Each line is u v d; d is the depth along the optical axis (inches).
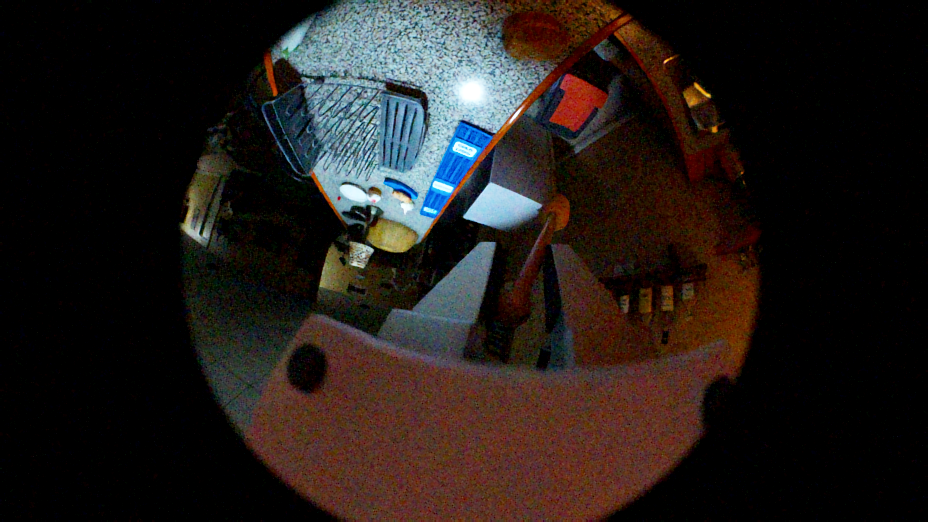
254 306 41.84
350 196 29.74
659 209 23.11
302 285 104.25
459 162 19.07
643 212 26.93
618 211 33.36
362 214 39.36
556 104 23.56
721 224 9.29
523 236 69.01
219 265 44.19
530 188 36.78
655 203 24.03
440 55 7.13
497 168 34.75
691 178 14.20
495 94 10.23
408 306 262.46
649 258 24.72
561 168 55.36
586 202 43.38
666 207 21.47
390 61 7.22
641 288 22.61
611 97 26.23
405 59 7.25
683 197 17.37
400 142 15.38
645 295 21.34
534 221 44.86
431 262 138.71
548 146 43.59
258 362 18.42
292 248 103.10
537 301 53.17
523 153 38.51
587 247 40.84
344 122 13.01
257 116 7.84
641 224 27.30
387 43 5.52
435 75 8.91
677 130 9.46
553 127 30.63
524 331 54.30
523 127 41.20
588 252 40.25
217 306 18.17
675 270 16.04
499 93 10.07
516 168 36.58
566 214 4.03
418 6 2.84
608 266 34.00
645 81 8.32
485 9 3.29
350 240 113.81
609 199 36.13
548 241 3.20
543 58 5.67
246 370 12.87
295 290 100.64
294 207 92.44
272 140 36.99
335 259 225.32
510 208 41.37
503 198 37.95
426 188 25.72
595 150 41.12
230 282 40.86
